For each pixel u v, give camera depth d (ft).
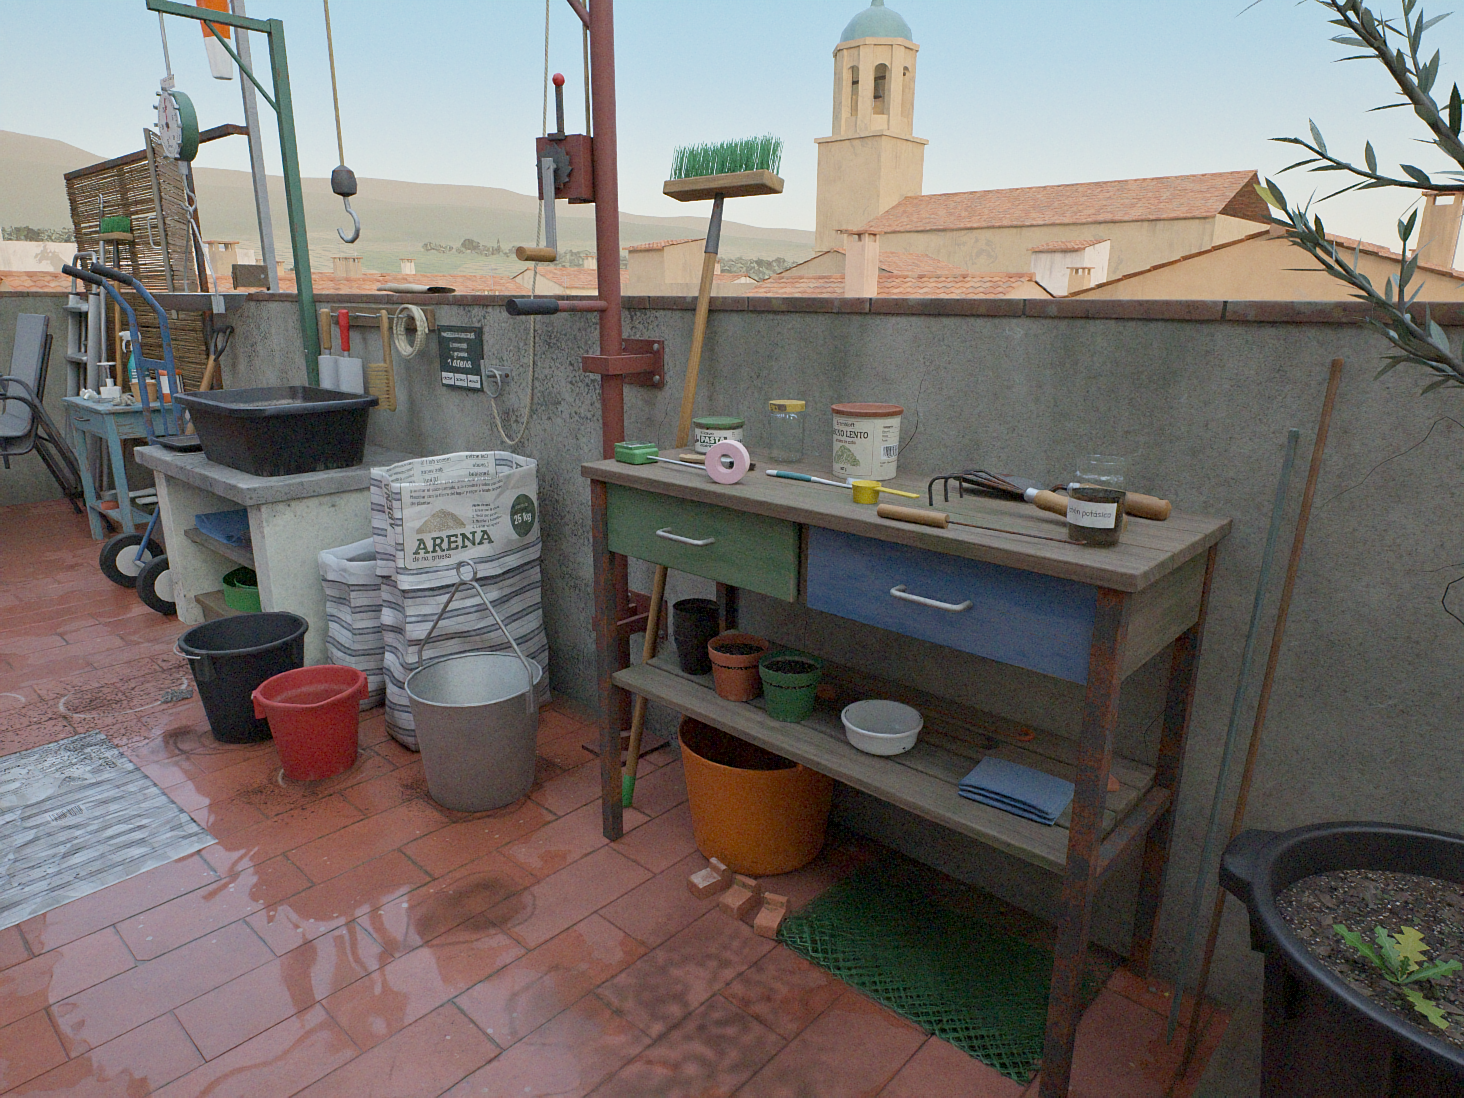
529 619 7.616
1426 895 3.366
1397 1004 2.840
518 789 6.457
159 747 7.230
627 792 6.386
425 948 5.029
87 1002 4.634
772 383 5.878
